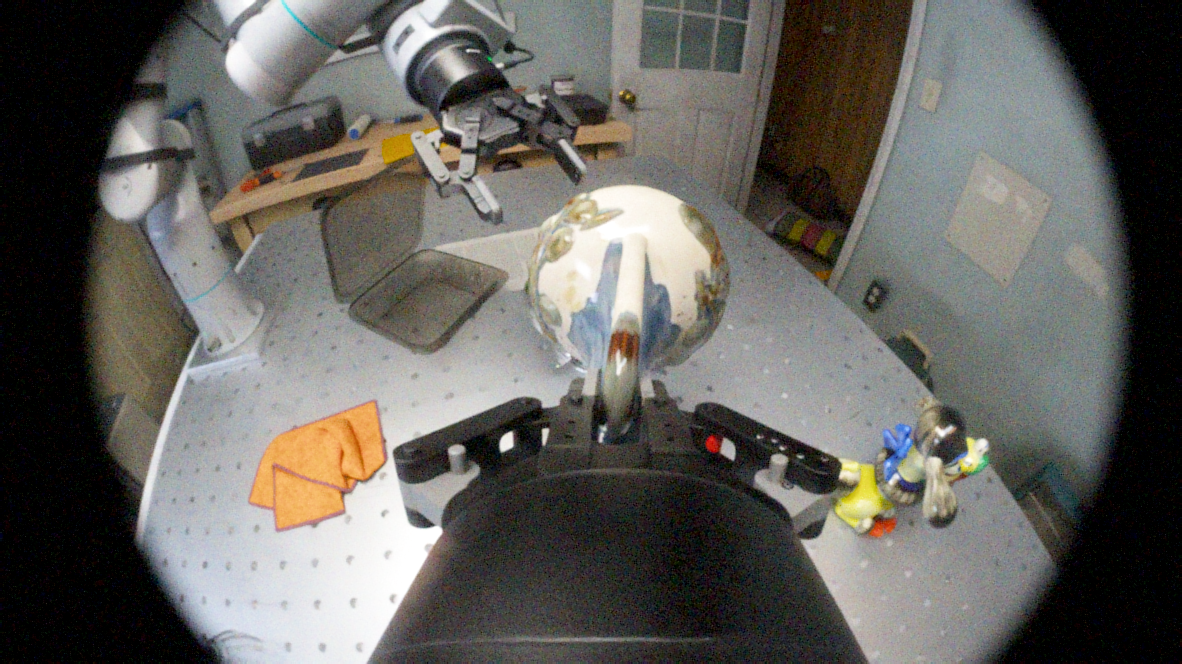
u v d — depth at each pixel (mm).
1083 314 561
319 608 275
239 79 219
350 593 291
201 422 403
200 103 926
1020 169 693
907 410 497
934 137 965
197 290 429
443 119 288
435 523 89
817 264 2270
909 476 308
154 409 977
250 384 478
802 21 2465
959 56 752
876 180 1246
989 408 924
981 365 954
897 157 1139
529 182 1048
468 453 108
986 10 577
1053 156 568
